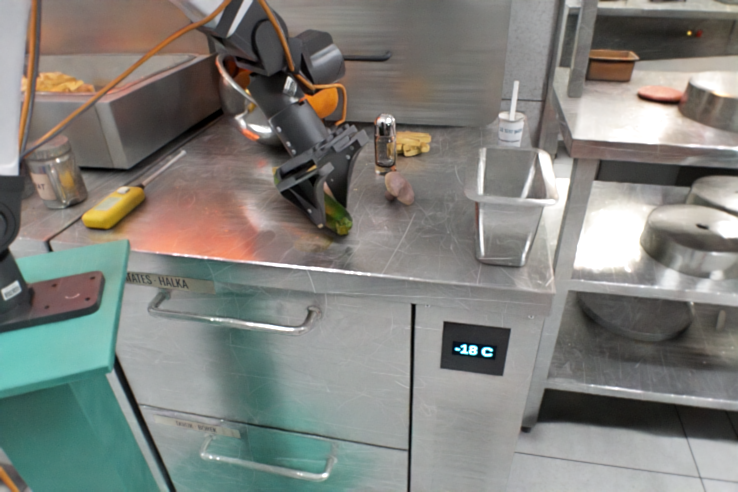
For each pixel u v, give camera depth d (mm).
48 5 1142
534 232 578
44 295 516
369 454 856
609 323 1431
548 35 1057
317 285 633
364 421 809
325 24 963
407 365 720
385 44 963
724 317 1457
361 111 1057
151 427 958
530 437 1412
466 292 591
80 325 489
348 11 940
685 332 1429
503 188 702
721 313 1473
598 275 1128
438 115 1028
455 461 823
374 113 1055
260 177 857
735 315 1484
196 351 802
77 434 557
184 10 508
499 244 594
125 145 860
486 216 574
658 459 1335
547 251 640
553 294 568
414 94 1009
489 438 776
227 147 985
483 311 644
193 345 795
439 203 759
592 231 1292
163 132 964
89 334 478
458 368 706
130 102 862
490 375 702
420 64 972
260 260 639
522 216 564
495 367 690
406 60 972
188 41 1123
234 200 785
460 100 997
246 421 879
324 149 589
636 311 1483
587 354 1369
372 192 797
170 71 981
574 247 1072
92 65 1154
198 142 1014
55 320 493
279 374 789
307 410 825
